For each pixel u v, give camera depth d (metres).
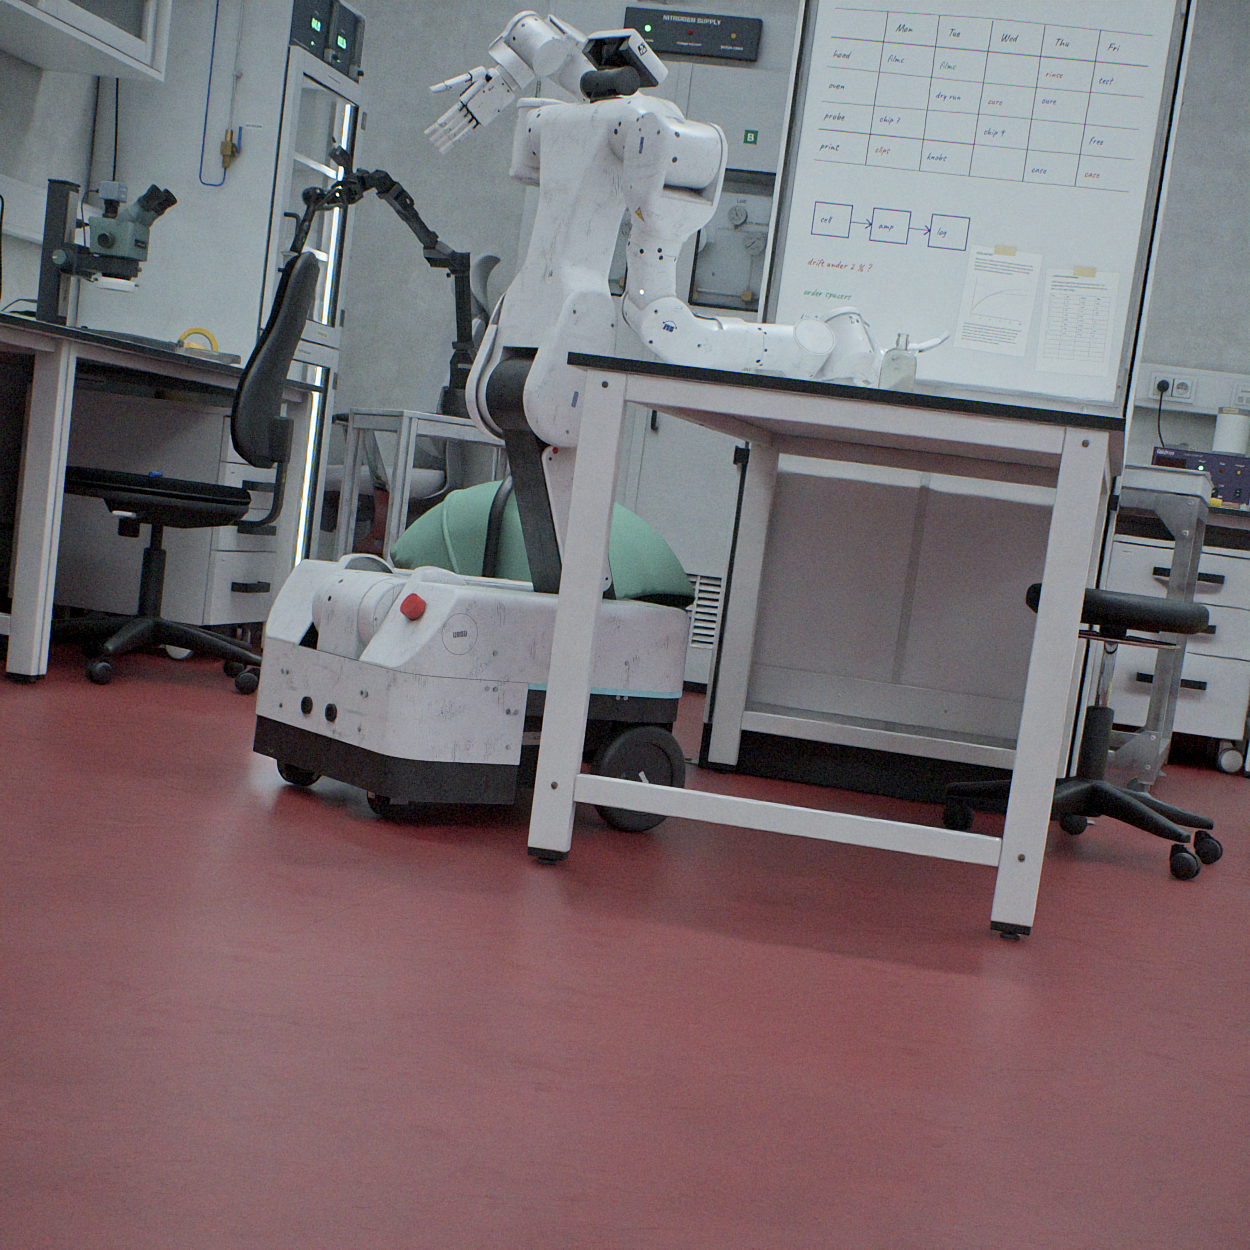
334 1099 2.015
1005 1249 1.836
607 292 3.854
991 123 4.748
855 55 4.786
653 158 3.643
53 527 4.895
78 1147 1.785
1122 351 4.743
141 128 6.338
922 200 4.792
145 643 5.331
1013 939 3.320
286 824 3.497
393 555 5.000
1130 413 4.760
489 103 4.257
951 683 4.904
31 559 4.869
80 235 6.228
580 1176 1.883
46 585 4.912
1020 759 3.288
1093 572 4.764
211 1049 2.128
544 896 3.167
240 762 4.129
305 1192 1.748
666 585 4.841
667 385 3.330
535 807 3.436
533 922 2.965
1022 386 4.792
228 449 5.811
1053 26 4.703
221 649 5.325
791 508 4.931
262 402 5.210
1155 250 4.715
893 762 4.945
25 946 2.449
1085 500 3.231
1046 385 4.783
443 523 4.907
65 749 3.999
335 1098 2.019
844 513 4.910
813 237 4.844
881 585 4.911
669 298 3.760
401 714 3.583
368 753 3.645
